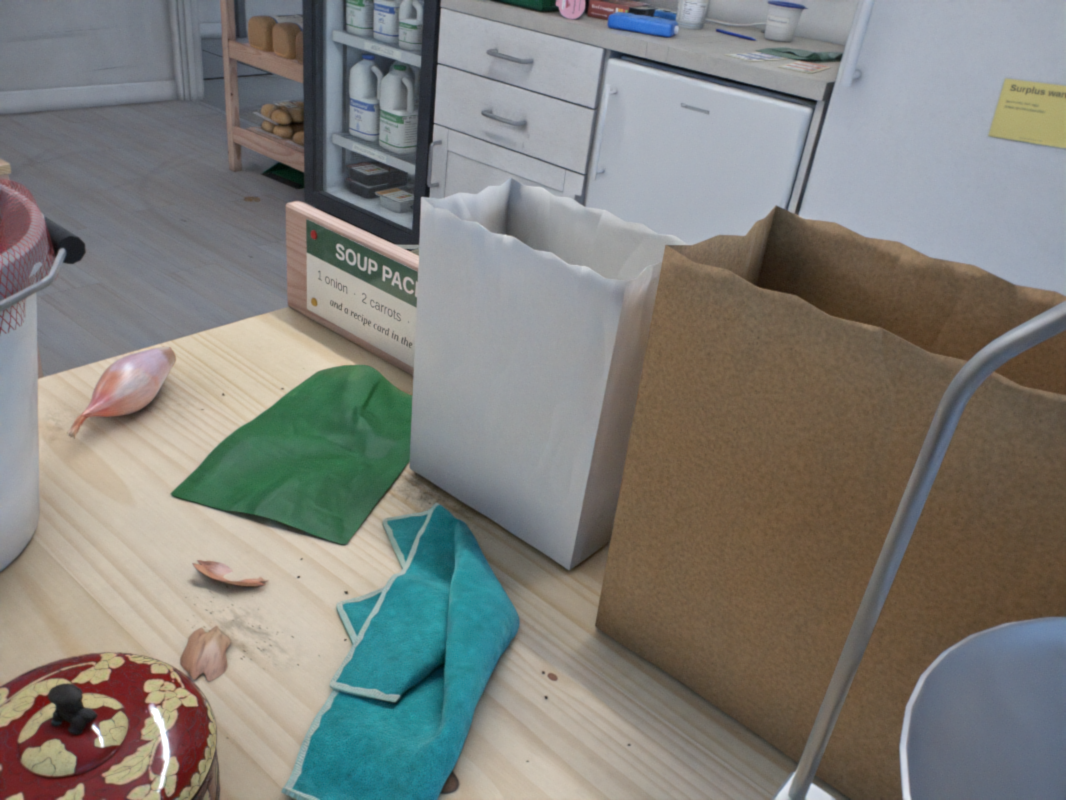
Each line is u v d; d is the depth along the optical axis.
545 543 0.636
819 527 0.450
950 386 0.240
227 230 3.263
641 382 0.497
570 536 0.617
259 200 3.566
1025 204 1.774
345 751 0.479
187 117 4.474
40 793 0.389
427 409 0.673
